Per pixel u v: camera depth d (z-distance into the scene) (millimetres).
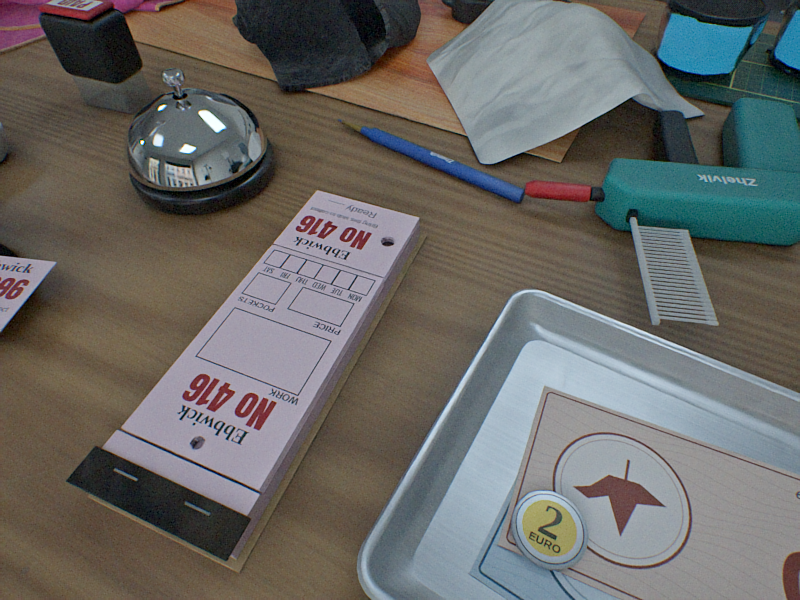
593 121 349
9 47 422
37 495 188
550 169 315
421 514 178
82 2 317
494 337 209
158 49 423
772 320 239
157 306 246
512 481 187
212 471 181
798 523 176
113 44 323
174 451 182
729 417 202
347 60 380
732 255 266
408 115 352
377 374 221
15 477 193
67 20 313
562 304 220
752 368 222
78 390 217
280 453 181
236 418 190
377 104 361
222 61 404
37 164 321
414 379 219
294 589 168
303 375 202
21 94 376
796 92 366
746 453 193
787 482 185
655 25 448
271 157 305
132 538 179
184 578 170
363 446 200
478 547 172
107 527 181
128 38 333
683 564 167
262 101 368
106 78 335
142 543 178
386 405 211
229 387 199
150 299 249
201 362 206
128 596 167
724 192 254
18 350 230
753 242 269
